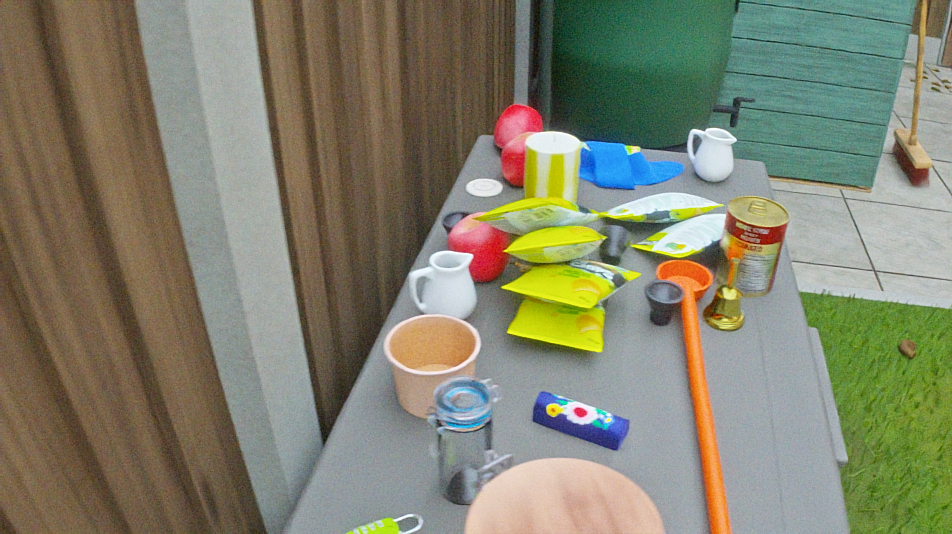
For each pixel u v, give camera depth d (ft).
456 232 3.217
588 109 6.430
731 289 2.930
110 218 1.688
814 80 7.488
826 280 6.592
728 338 2.920
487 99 6.552
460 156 5.549
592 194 3.916
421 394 2.504
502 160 3.925
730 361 2.805
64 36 1.429
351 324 3.616
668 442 2.470
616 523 1.333
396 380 2.556
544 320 2.831
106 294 1.761
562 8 6.134
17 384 1.450
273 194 2.328
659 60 5.909
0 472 1.376
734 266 2.867
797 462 2.371
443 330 2.699
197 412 2.231
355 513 2.242
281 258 2.444
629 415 2.581
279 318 2.480
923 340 5.832
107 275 1.763
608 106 6.292
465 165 4.221
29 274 1.434
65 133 1.541
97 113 1.597
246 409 2.483
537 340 2.929
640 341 2.915
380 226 3.828
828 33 7.174
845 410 5.195
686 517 2.208
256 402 2.450
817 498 2.240
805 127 7.800
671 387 2.694
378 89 3.622
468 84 5.538
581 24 6.014
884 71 7.238
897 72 7.207
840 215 7.591
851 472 4.703
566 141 3.254
